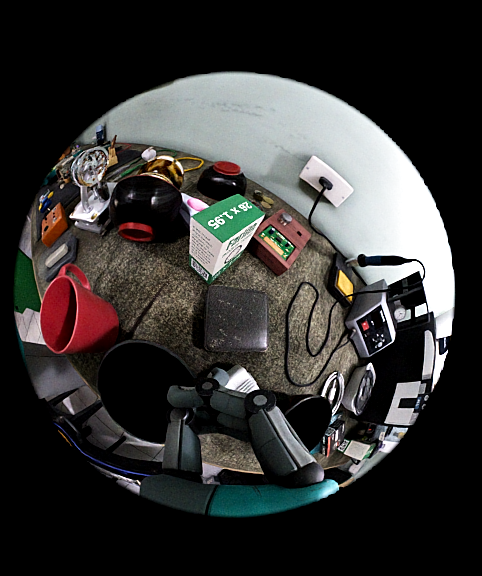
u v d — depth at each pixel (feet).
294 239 0.859
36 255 0.375
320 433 0.449
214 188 0.852
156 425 0.378
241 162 1.042
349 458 0.534
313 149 0.626
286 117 0.477
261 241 0.773
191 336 0.647
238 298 0.691
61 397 0.931
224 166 0.821
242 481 1.362
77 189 0.629
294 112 0.405
